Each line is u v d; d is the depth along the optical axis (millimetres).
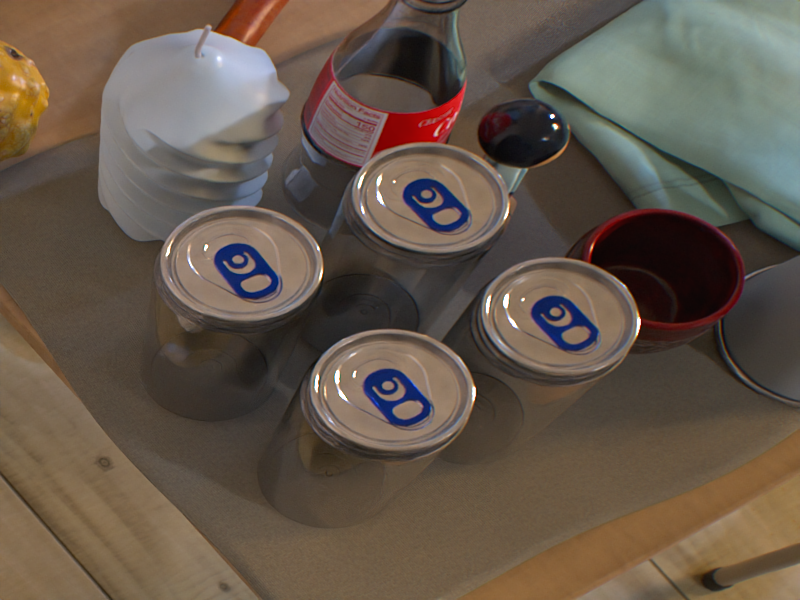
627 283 810
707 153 813
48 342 801
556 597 768
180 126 694
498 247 819
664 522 779
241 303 644
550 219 825
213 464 783
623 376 800
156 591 1513
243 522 775
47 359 814
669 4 841
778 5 840
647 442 788
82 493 1541
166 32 858
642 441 789
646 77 829
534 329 642
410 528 775
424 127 703
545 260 646
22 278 811
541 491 780
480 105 844
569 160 834
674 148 819
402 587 766
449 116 706
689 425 791
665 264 804
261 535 773
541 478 782
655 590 1516
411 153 666
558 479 782
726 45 825
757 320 772
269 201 826
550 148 718
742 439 789
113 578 1517
